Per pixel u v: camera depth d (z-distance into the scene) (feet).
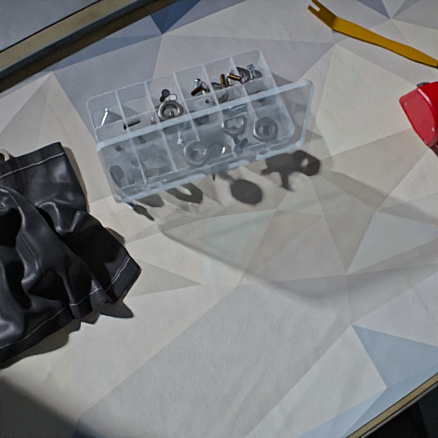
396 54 2.476
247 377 2.091
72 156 2.313
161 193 2.277
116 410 2.049
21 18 2.496
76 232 2.136
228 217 2.256
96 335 2.122
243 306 2.163
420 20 2.531
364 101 2.407
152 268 2.195
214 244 2.226
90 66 2.428
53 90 2.394
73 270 2.109
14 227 2.151
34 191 2.261
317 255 2.221
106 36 2.473
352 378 2.096
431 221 2.268
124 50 2.452
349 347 2.127
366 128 2.373
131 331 2.129
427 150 2.352
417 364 2.112
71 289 2.098
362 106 2.400
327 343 2.130
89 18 2.499
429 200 2.292
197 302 2.163
